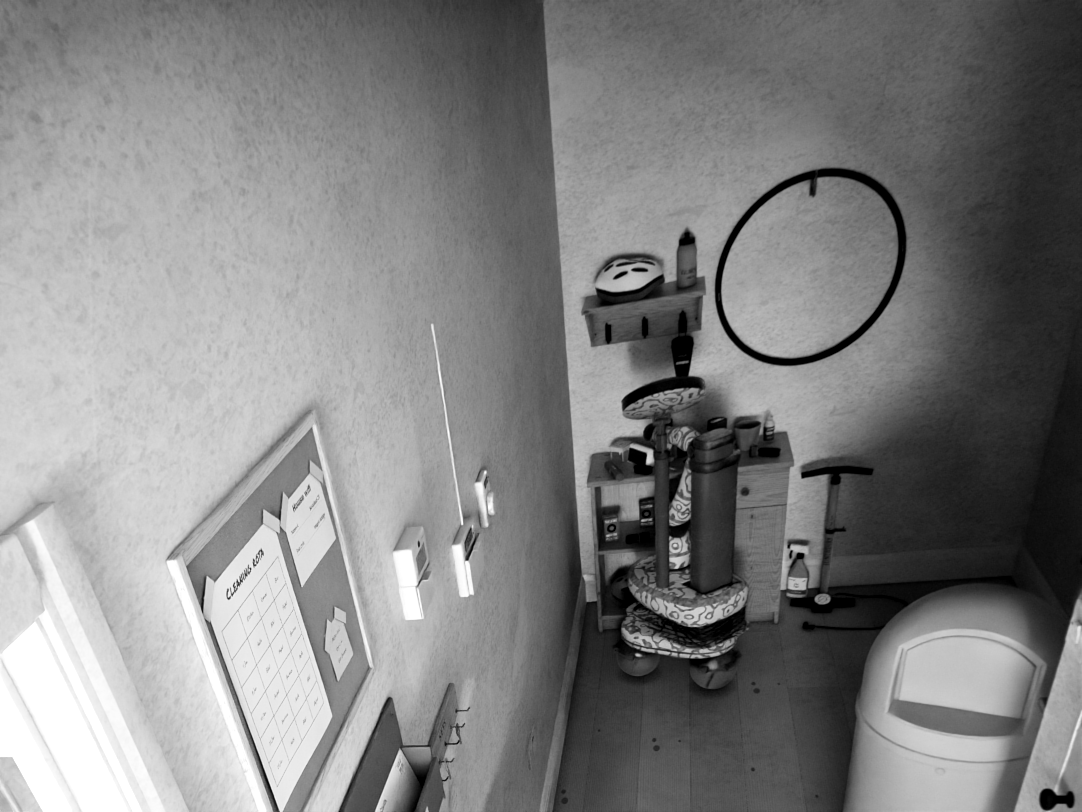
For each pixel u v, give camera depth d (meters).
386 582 1.516
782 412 3.819
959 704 2.131
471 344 2.123
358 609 1.351
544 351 3.258
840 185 3.292
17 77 0.670
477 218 2.179
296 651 1.134
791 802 3.159
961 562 3.998
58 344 0.715
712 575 3.446
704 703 3.715
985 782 2.113
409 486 1.643
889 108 3.125
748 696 3.690
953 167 3.179
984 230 3.266
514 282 2.666
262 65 1.060
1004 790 2.122
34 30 0.687
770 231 3.433
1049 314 3.372
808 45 3.077
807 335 3.617
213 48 0.949
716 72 3.183
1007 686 2.043
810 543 4.135
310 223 1.199
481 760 2.251
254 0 1.040
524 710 2.873
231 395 0.991
